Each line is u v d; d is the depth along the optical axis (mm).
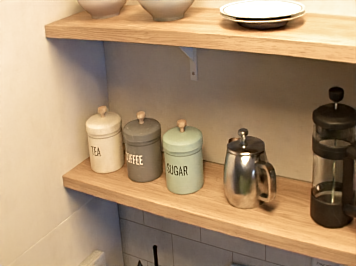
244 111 1253
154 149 1255
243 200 1111
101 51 1430
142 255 1565
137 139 1234
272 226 1054
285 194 1162
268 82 1197
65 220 1363
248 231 1062
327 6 1073
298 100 1168
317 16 1061
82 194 1417
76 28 1171
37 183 1258
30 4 1179
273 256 1308
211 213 1120
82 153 1401
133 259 1592
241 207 1122
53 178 1308
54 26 1208
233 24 1042
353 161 985
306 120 1170
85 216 1436
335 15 1061
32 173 1240
